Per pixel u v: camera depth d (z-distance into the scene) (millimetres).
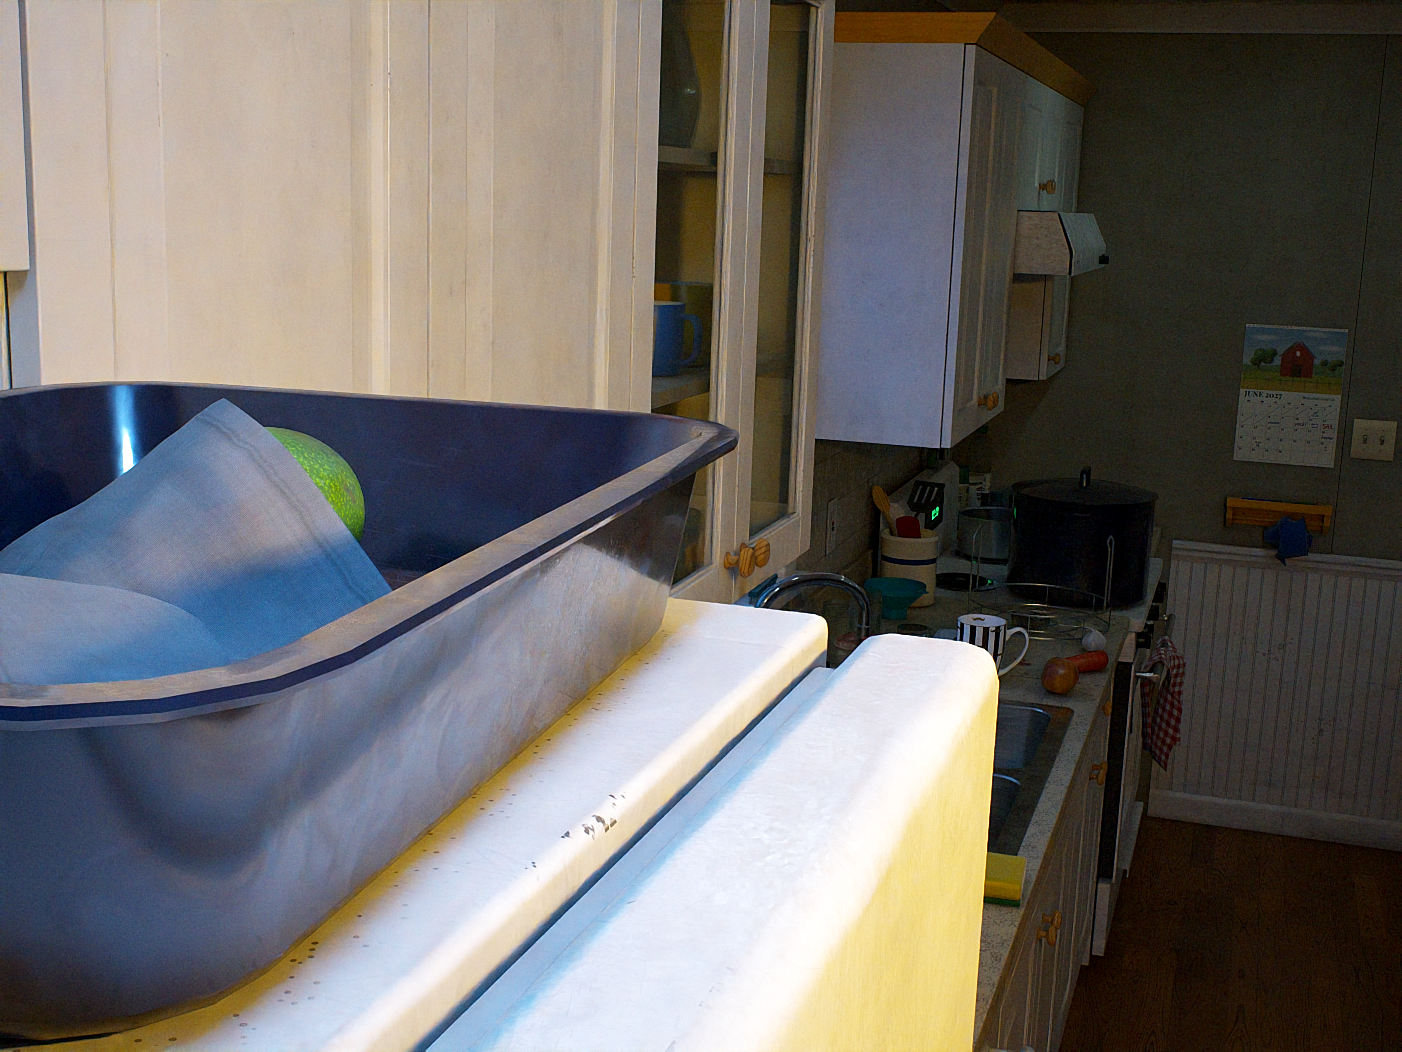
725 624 624
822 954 379
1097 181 4896
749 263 1873
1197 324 4879
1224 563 4968
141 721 266
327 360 1046
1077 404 5031
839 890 403
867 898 419
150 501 532
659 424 621
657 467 510
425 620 328
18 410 629
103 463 664
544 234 1340
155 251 876
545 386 1371
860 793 458
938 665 586
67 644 396
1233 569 4967
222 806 296
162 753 283
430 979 341
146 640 407
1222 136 4764
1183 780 5126
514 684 436
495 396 1283
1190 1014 3897
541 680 459
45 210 790
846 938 397
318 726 320
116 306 858
